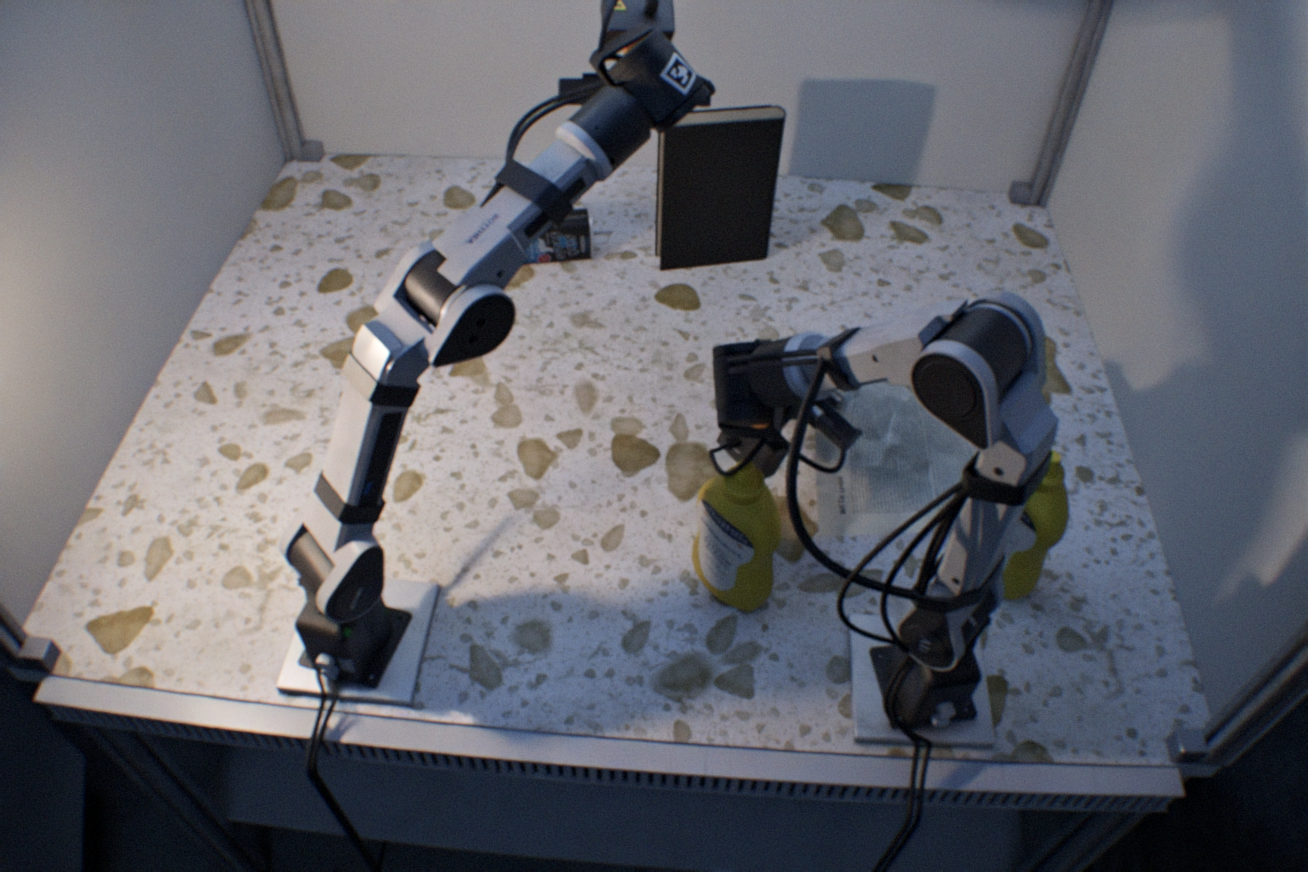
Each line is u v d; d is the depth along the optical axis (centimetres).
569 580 103.9
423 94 150.4
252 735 93.5
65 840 141.2
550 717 93.3
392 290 78.8
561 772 93.0
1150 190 115.1
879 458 109.4
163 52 116.4
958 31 135.4
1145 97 116.6
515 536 107.7
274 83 147.6
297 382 123.2
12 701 135.7
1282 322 85.6
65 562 103.8
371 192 152.0
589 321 131.7
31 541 98.8
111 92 106.3
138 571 103.3
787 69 142.7
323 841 160.0
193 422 118.3
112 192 109.1
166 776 120.7
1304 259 82.1
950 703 88.7
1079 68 134.4
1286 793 103.4
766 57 141.5
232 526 107.8
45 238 97.3
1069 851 113.1
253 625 99.3
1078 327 133.2
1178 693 95.1
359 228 145.5
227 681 94.8
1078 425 120.4
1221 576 94.1
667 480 113.4
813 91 145.0
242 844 144.7
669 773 90.2
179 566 103.9
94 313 107.9
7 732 131.7
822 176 156.3
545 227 78.3
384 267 139.1
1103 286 129.0
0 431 92.6
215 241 136.2
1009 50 136.7
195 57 124.5
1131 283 120.0
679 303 134.5
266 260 140.2
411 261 78.3
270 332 129.6
